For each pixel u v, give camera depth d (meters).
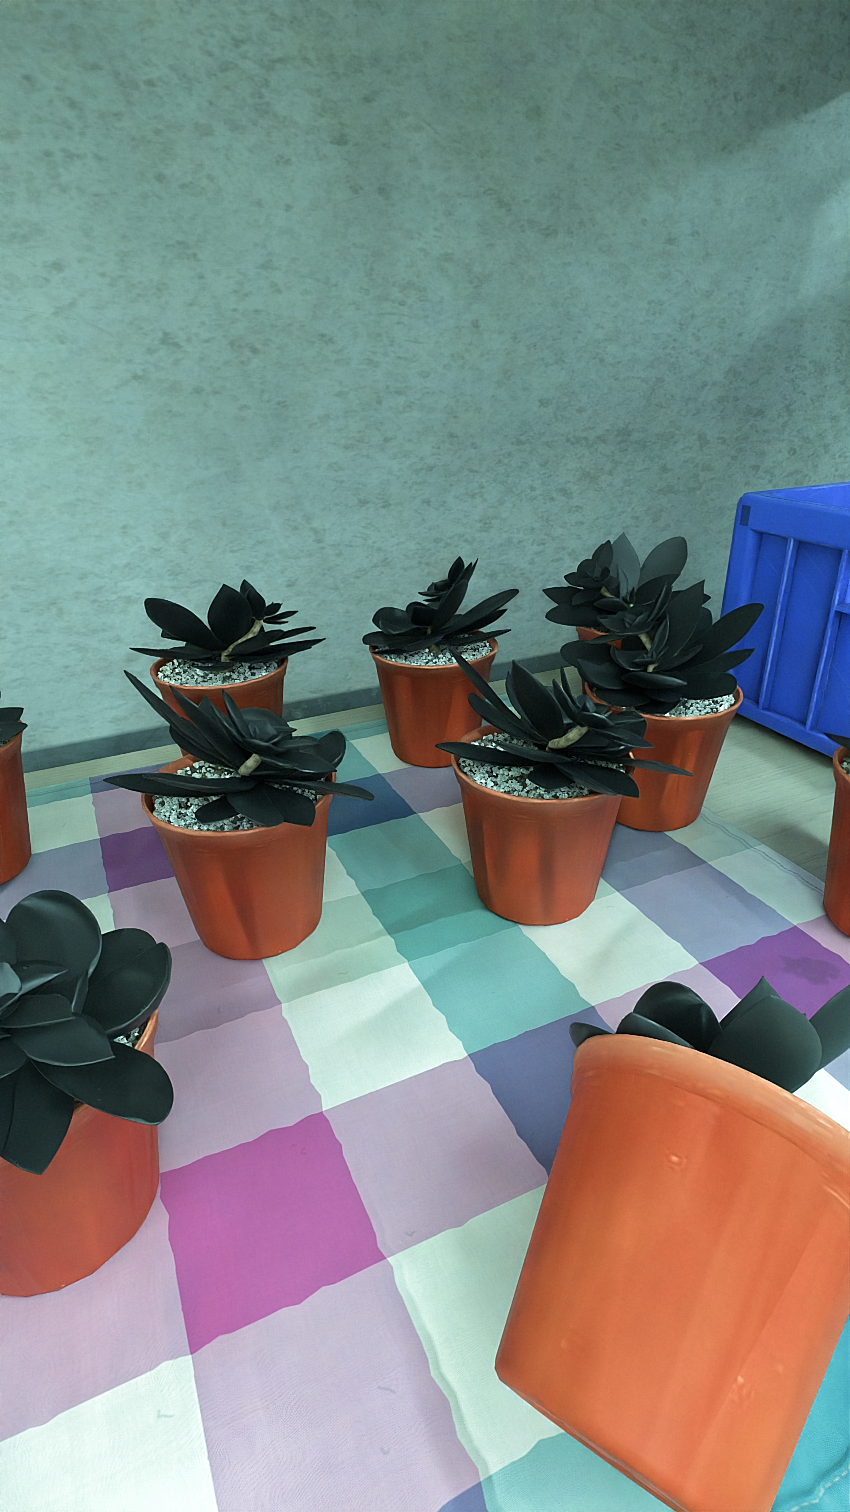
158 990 0.225
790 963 0.370
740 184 0.709
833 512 0.499
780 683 0.574
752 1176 0.181
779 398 0.823
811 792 0.517
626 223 0.679
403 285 0.623
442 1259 0.251
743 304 0.760
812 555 0.528
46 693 0.631
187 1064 0.324
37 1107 0.204
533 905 0.388
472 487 0.716
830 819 0.487
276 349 0.602
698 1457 0.157
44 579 0.598
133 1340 0.232
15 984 0.204
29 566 0.590
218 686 0.482
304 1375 0.223
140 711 0.669
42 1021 0.193
